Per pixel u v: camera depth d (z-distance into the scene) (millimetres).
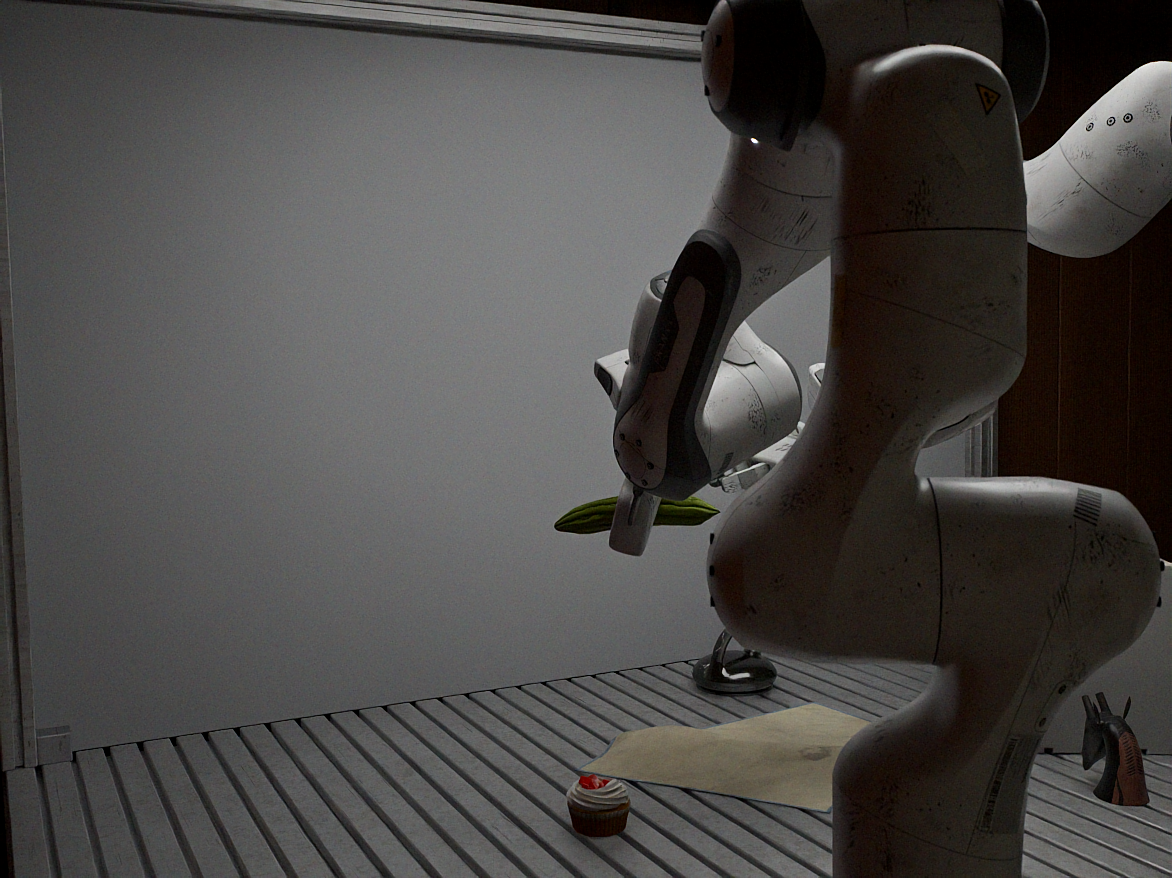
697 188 1933
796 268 956
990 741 692
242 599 1669
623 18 1815
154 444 1607
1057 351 2373
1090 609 683
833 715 1679
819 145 878
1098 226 1126
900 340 686
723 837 1281
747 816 1335
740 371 1090
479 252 1784
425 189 1743
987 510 699
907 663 725
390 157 1719
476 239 1781
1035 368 2352
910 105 682
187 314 1615
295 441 1686
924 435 694
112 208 1567
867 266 696
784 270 951
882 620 696
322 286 1689
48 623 1566
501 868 1215
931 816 699
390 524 1752
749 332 1113
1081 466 2419
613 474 1901
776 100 749
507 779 1475
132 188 1576
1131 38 2403
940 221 675
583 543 1886
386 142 1715
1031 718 696
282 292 1666
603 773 1471
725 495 1991
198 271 1618
